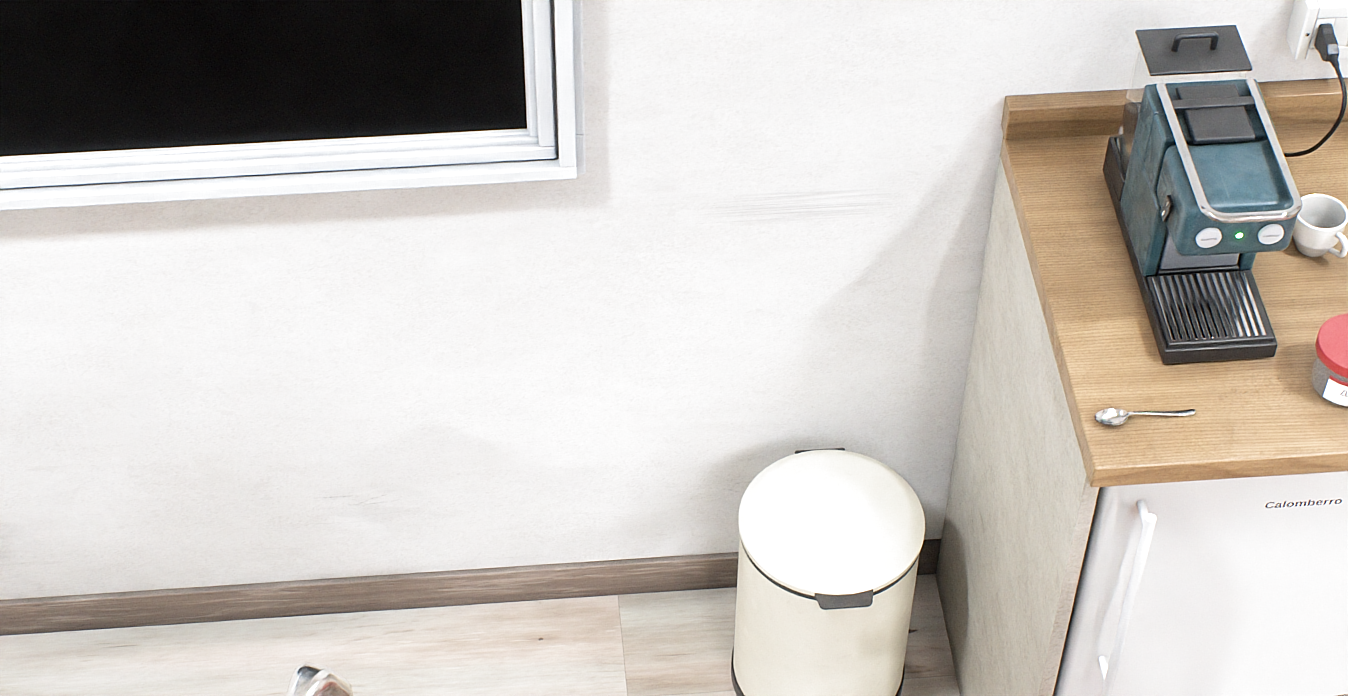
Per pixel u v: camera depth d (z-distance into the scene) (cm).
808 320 320.0
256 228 298.7
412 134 288.3
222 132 285.5
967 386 328.0
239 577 350.1
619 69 284.7
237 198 294.7
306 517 341.3
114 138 284.7
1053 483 279.6
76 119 282.0
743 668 340.6
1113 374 268.8
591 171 296.5
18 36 272.2
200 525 340.5
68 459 327.6
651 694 347.5
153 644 352.8
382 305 310.8
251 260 302.7
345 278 306.6
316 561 348.9
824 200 303.8
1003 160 296.1
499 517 345.1
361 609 356.4
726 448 338.1
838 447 340.1
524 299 312.3
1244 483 268.3
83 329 309.2
